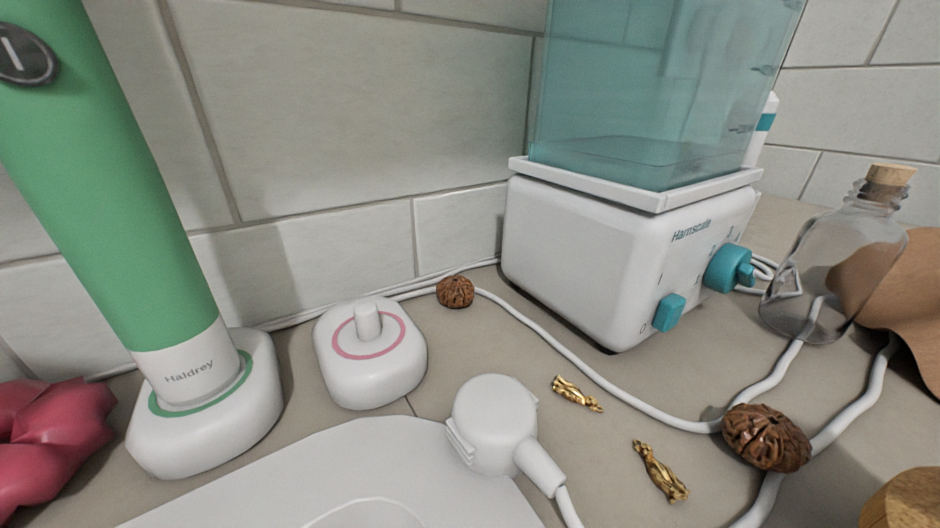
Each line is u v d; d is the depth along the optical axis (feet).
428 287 0.789
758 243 1.045
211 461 0.393
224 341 0.420
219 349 0.411
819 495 0.384
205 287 0.391
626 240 0.473
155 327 0.347
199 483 0.389
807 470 0.410
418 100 0.639
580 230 0.541
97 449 0.402
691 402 0.501
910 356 0.592
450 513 0.355
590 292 0.556
